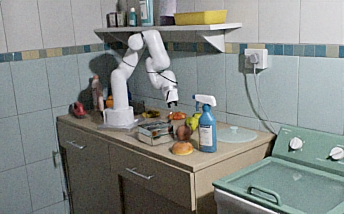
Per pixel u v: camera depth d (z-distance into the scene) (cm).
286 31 160.9
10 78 213.5
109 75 254.0
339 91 148.5
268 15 166.0
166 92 191.7
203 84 205.1
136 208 189.0
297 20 156.0
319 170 142.2
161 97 235.5
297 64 160.0
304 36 155.1
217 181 138.1
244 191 129.2
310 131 152.4
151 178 164.7
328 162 142.9
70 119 223.5
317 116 157.7
